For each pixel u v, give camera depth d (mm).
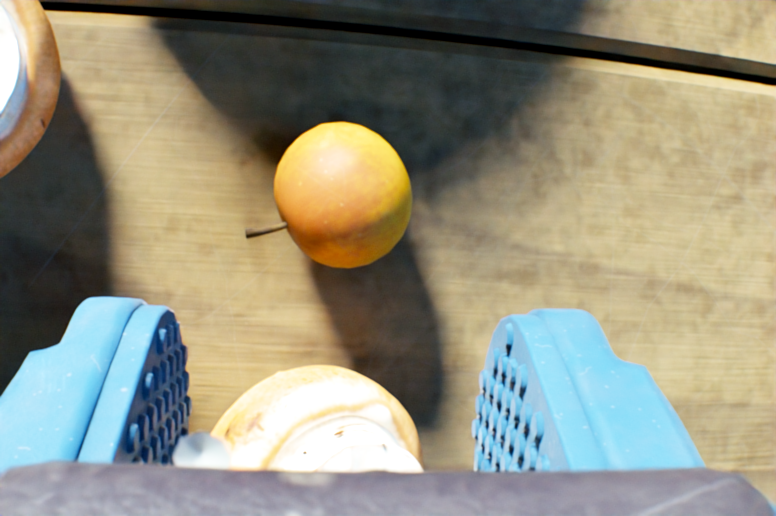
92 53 170
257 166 180
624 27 190
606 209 195
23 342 176
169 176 177
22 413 74
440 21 183
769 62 198
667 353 204
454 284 191
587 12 188
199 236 180
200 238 180
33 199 172
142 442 84
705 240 201
